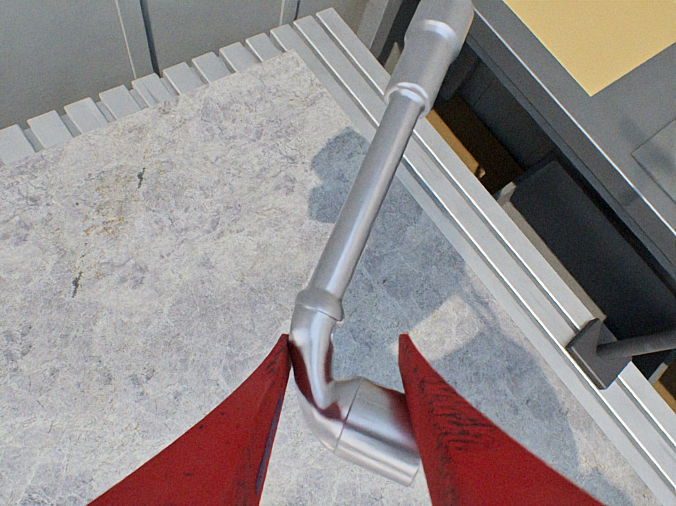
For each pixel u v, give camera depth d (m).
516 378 0.485
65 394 0.379
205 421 0.101
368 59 0.601
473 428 0.098
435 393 0.115
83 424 0.375
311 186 0.508
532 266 0.545
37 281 0.405
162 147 0.481
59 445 0.366
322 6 0.912
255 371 0.130
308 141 0.529
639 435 0.499
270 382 0.124
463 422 0.100
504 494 0.076
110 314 0.410
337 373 0.441
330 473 0.407
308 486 0.399
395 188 0.535
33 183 0.435
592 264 1.325
